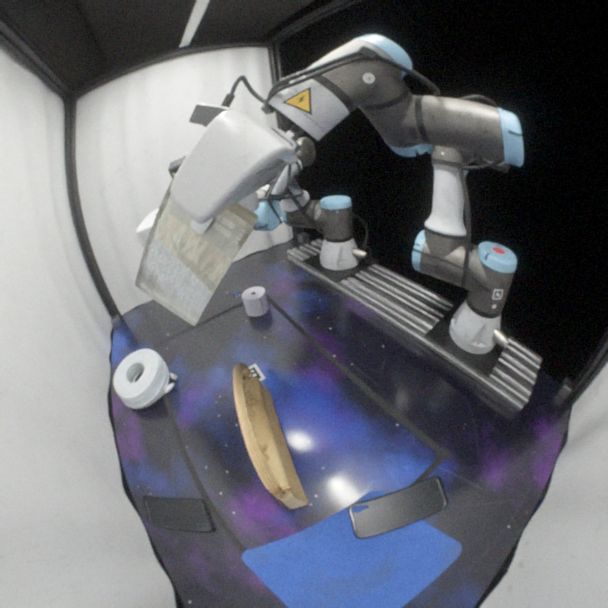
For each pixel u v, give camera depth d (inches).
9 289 4.07
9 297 4.01
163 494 9.85
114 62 21.95
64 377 9.89
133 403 15.67
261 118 30.25
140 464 11.68
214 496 10.75
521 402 11.55
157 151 23.82
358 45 4.27
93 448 8.58
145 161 23.76
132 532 4.42
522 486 5.80
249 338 23.93
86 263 22.07
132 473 10.58
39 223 8.64
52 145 7.72
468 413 13.78
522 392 11.82
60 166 11.39
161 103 19.84
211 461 13.24
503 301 13.95
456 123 5.68
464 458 10.84
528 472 6.50
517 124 3.69
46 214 10.09
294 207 27.09
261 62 23.90
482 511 6.16
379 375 18.61
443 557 4.07
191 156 4.65
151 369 18.09
